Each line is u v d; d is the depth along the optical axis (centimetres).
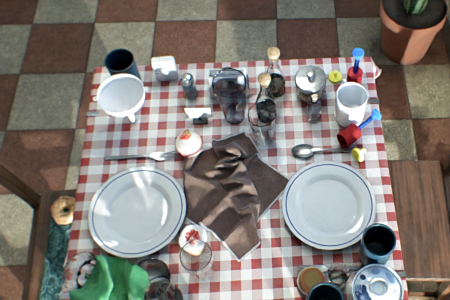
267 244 130.4
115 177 135.3
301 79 145.2
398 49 243.1
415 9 230.4
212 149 142.0
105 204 132.3
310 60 157.0
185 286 125.1
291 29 261.4
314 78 145.4
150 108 147.7
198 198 134.9
